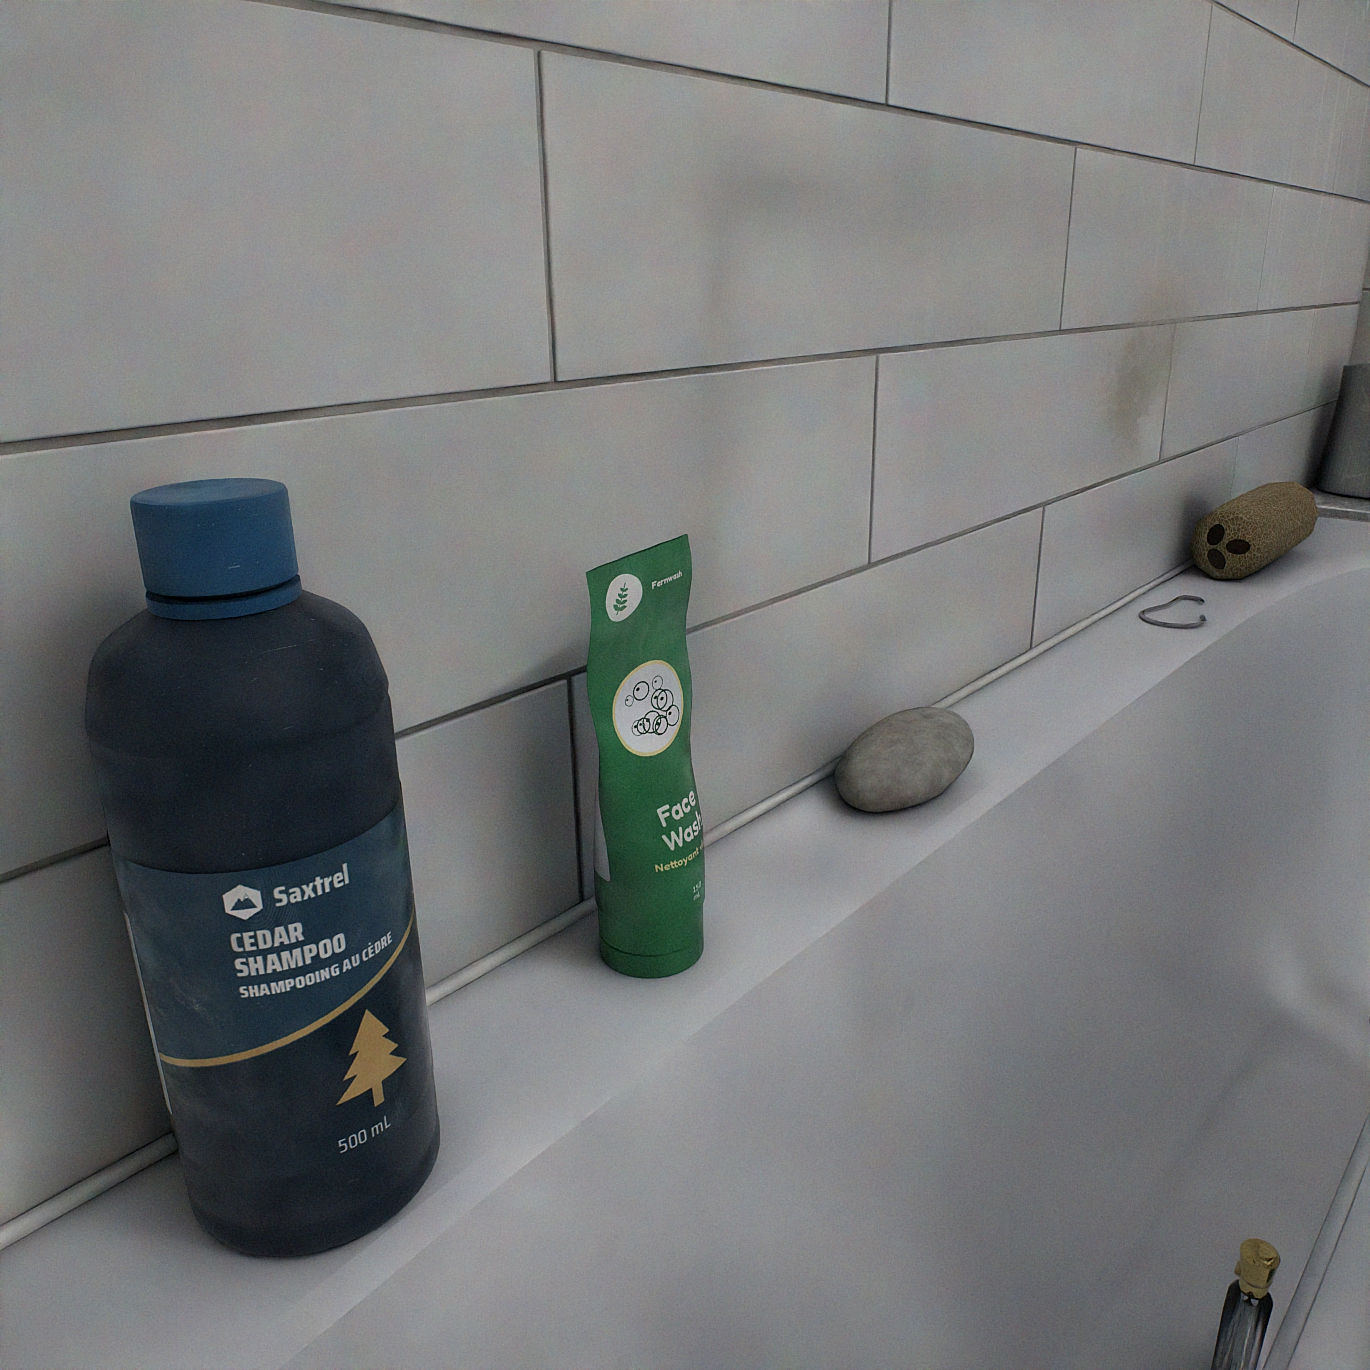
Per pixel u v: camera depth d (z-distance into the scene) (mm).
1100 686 665
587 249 370
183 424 283
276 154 285
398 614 344
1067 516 722
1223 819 834
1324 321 1121
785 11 418
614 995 385
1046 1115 638
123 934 298
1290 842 945
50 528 263
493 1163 316
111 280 261
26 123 241
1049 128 594
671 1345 387
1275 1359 516
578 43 349
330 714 245
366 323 314
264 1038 257
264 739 236
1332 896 985
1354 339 1239
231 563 239
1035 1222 635
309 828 247
